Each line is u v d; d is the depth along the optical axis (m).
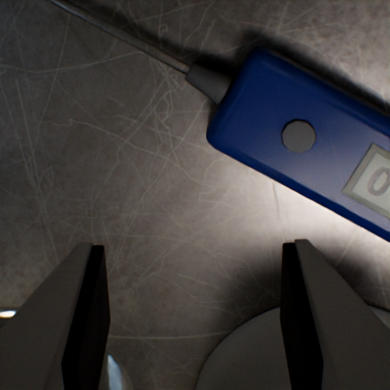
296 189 0.274
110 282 0.318
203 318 0.318
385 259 0.297
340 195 0.271
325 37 0.269
